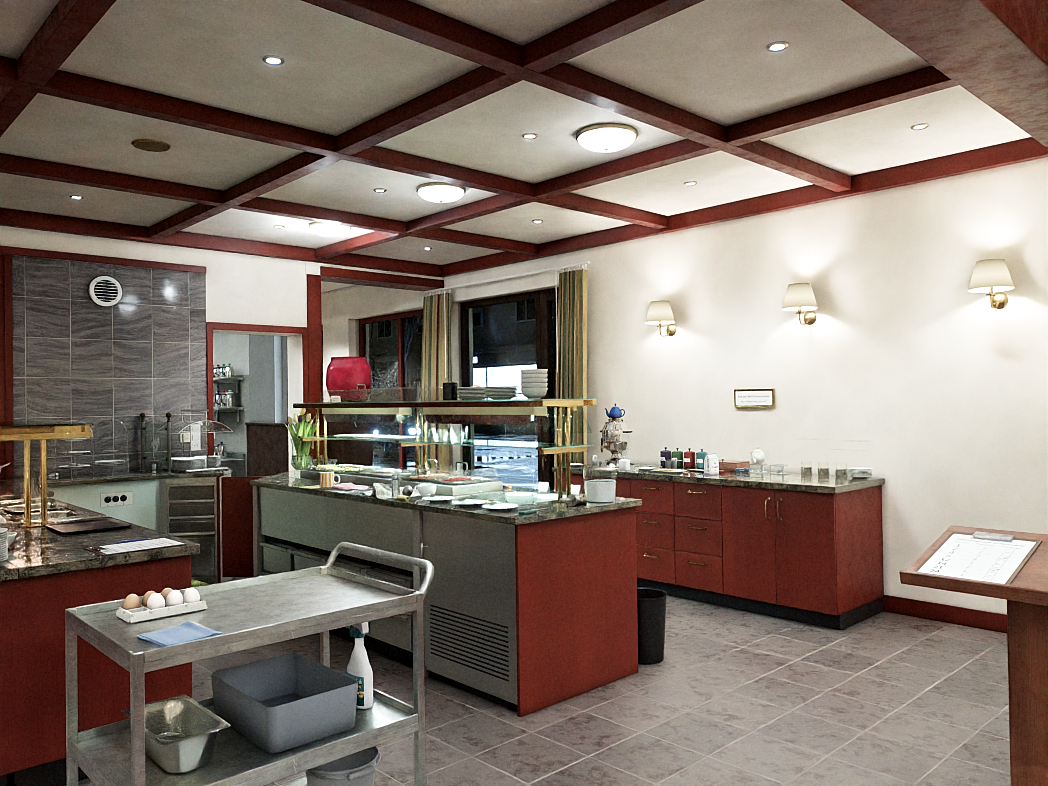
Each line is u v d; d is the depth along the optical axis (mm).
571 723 3555
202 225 6612
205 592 2482
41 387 6145
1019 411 4750
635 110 3873
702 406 6360
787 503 5093
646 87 3822
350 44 3317
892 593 5290
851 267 5483
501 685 3732
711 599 5576
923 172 5073
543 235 7215
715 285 6269
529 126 4342
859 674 4126
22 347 6063
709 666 4283
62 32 2984
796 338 5777
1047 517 4648
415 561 2448
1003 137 4647
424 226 6404
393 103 3979
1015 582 2028
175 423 6821
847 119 4306
